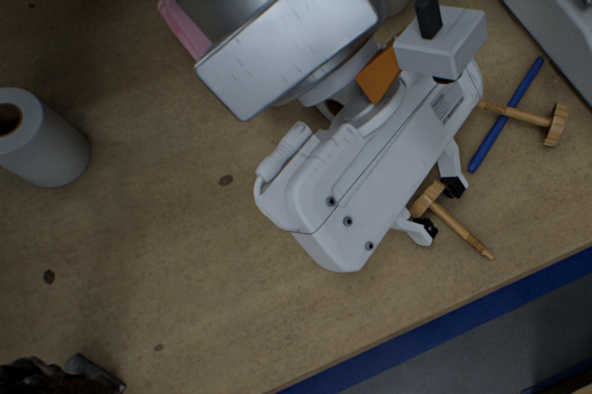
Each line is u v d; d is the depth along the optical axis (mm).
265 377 354
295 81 241
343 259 300
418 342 1091
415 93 330
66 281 368
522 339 1274
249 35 225
